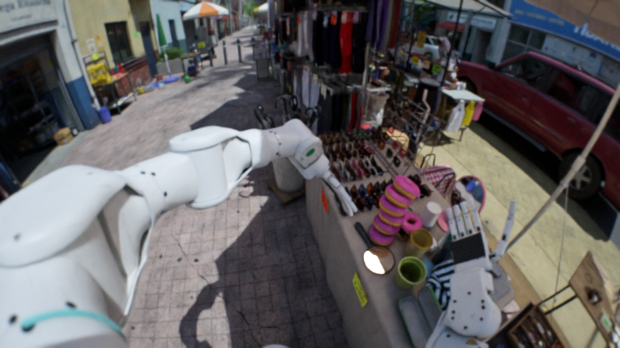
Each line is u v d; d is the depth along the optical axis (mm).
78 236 97
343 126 1672
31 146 2315
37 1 1001
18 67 1407
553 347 370
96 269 112
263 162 455
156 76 5575
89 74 2698
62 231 82
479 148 2920
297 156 529
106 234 154
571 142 1952
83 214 104
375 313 572
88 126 3028
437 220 834
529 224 933
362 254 720
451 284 328
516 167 2587
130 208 185
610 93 1281
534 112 2474
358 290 698
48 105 2209
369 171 1084
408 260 627
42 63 1872
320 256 1451
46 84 2133
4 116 1617
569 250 1421
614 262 1158
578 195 1920
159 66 5924
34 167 2040
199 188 316
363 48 1358
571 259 1336
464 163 2555
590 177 1724
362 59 1388
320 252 1417
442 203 923
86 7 2240
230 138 383
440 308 478
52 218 80
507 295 561
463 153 2754
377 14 1145
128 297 155
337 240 889
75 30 2140
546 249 1474
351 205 583
